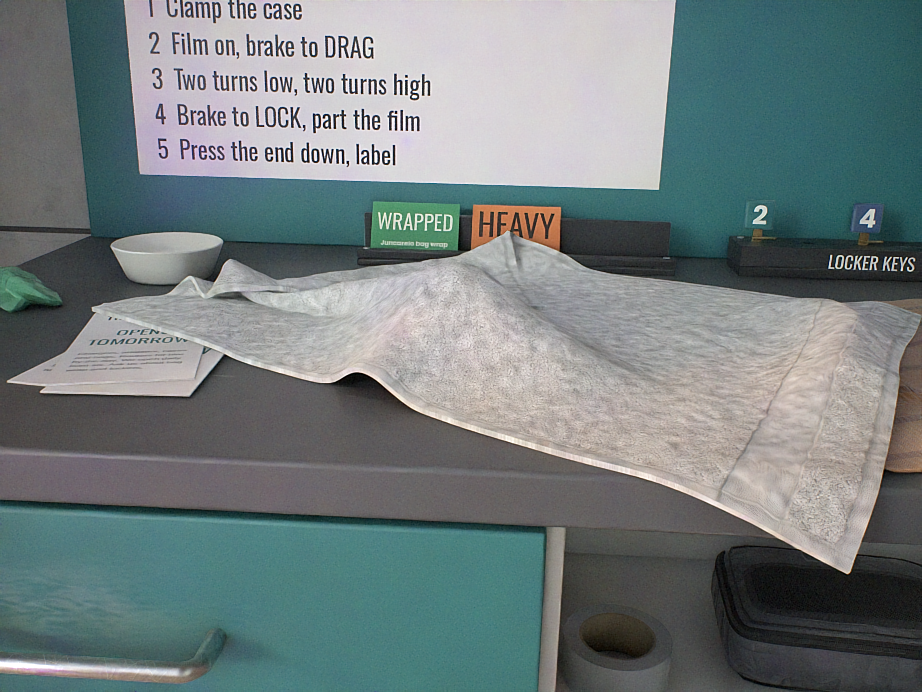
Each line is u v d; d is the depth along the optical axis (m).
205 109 1.035
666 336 0.731
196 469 0.507
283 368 0.638
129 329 0.719
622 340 0.720
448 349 0.615
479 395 0.586
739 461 0.503
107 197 1.076
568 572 1.144
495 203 1.049
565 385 0.598
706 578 1.138
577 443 0.524
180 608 0.537
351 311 0.745
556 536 0.528
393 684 0.544
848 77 0.982
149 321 0.728
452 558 0.515
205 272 0.894
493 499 0.501
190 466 0.507
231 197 1.066
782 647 0.909
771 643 0.908
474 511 0.504
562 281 0.910
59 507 0.525
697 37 0.979
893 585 0.964
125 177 1.067
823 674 0.908
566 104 1.009
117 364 0.638
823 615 0.916
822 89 0.988
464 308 0.634
